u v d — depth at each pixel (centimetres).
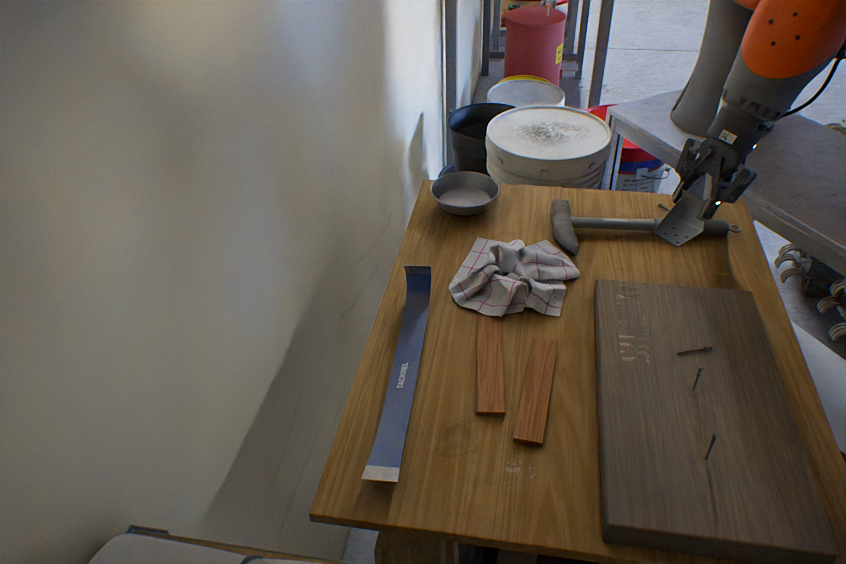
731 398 86.0
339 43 121.3
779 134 159.9
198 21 71.9
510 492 80.5
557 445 85.7
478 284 108.7
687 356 92.1
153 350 68.6
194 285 75.9
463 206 123.2
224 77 78.8
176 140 69.5
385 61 157.3
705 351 92.8
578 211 128.5
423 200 133.4
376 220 162.0
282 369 106.4
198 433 79.9
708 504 74.2
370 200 154.3
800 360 96.1
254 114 87.9
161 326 69.7
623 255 117.0
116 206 60.5
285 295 104.9
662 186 284.4
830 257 127.2
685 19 453.6
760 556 71.6
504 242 120.8
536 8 346.0
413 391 93.0
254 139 88.6
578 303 107.4
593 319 104.3
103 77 57.2
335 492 81.3
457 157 204.0
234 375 88.6
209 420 82.5
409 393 92.7
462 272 114.4
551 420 88.9
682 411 84.6
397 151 179.4
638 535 73.0
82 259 56.5
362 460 84.8
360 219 146.8
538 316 105.2
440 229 125.1
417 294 108.2
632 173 198.2
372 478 79.4
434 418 89.8
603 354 92.9
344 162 130.9
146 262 66.0
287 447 111.9
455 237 122.9
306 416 120.7
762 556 71.5
